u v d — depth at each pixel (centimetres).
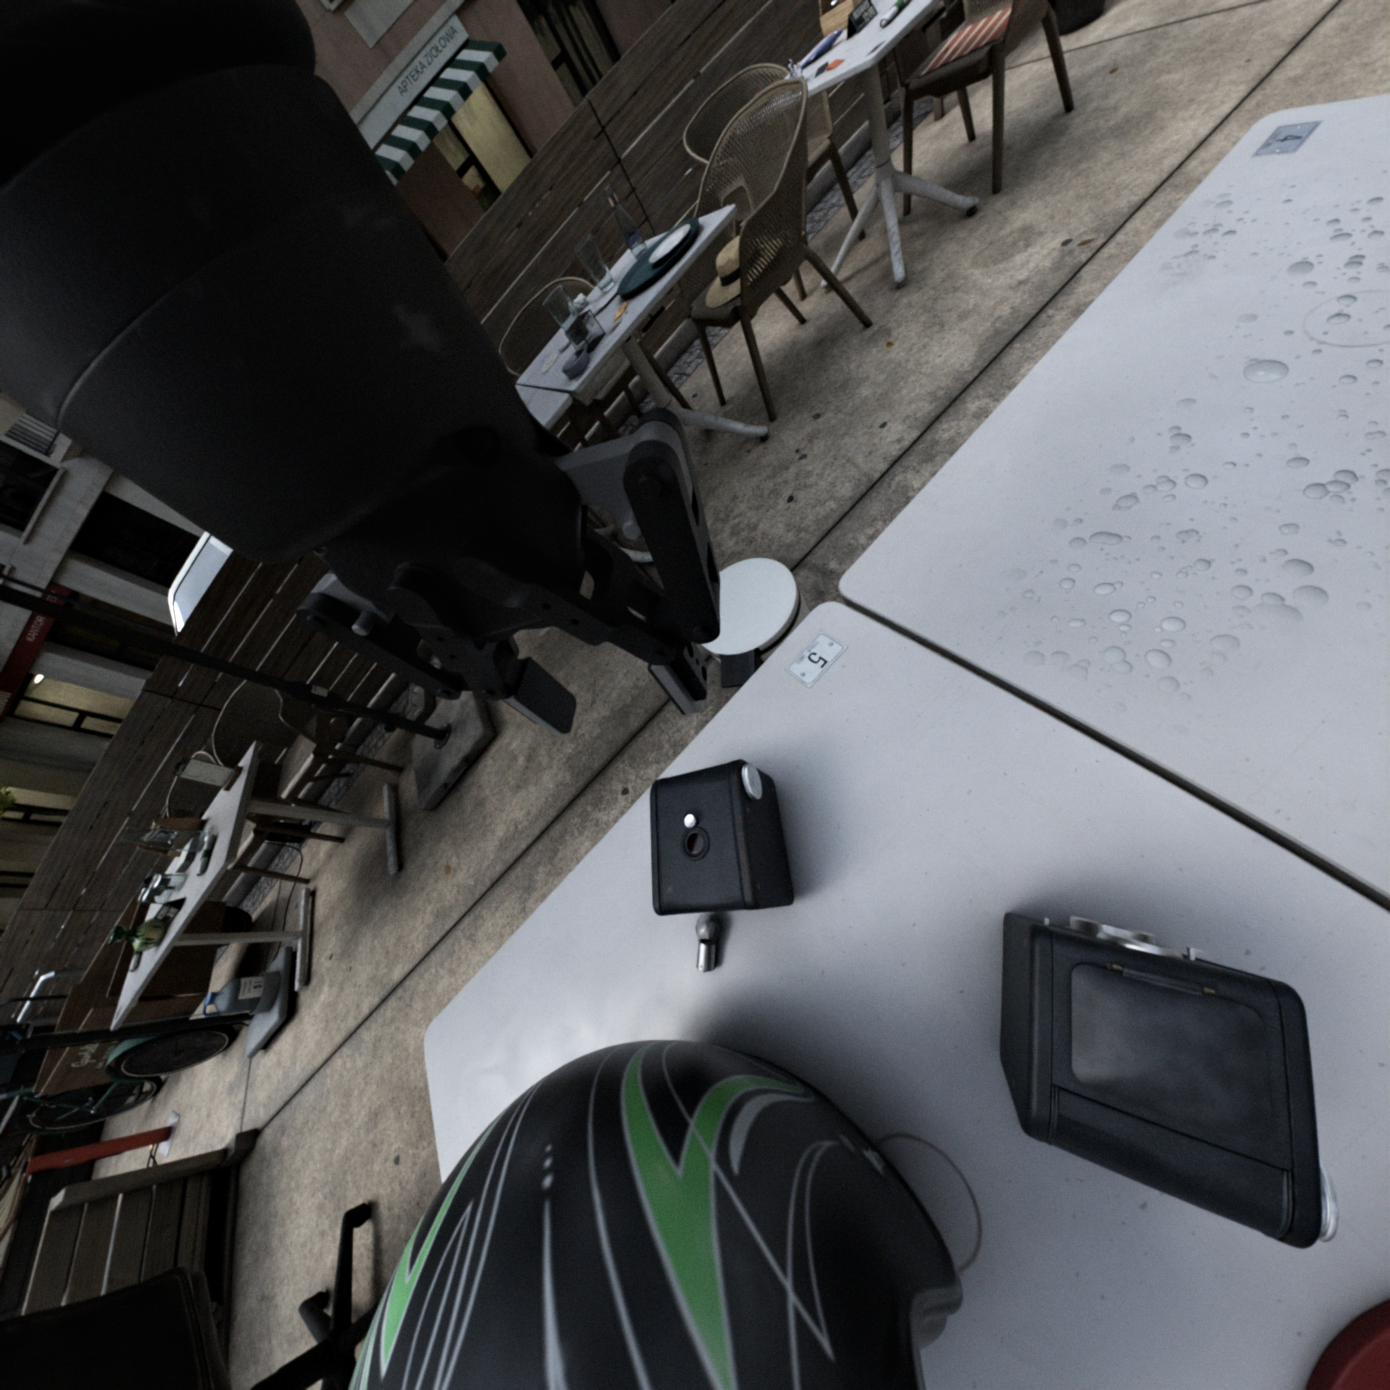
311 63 5.8
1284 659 22.7
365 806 250.5
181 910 150.9
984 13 142.8
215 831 166.2
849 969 28.9
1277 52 112.9
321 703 166.6
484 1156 17.2
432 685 15.6
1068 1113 14.6
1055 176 146.3
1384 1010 16.3
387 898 196.6
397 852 208.1
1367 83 93.3
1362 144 29.5
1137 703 25.9
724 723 43.1
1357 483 23.3
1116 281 38.1
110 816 230.7
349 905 214.5
